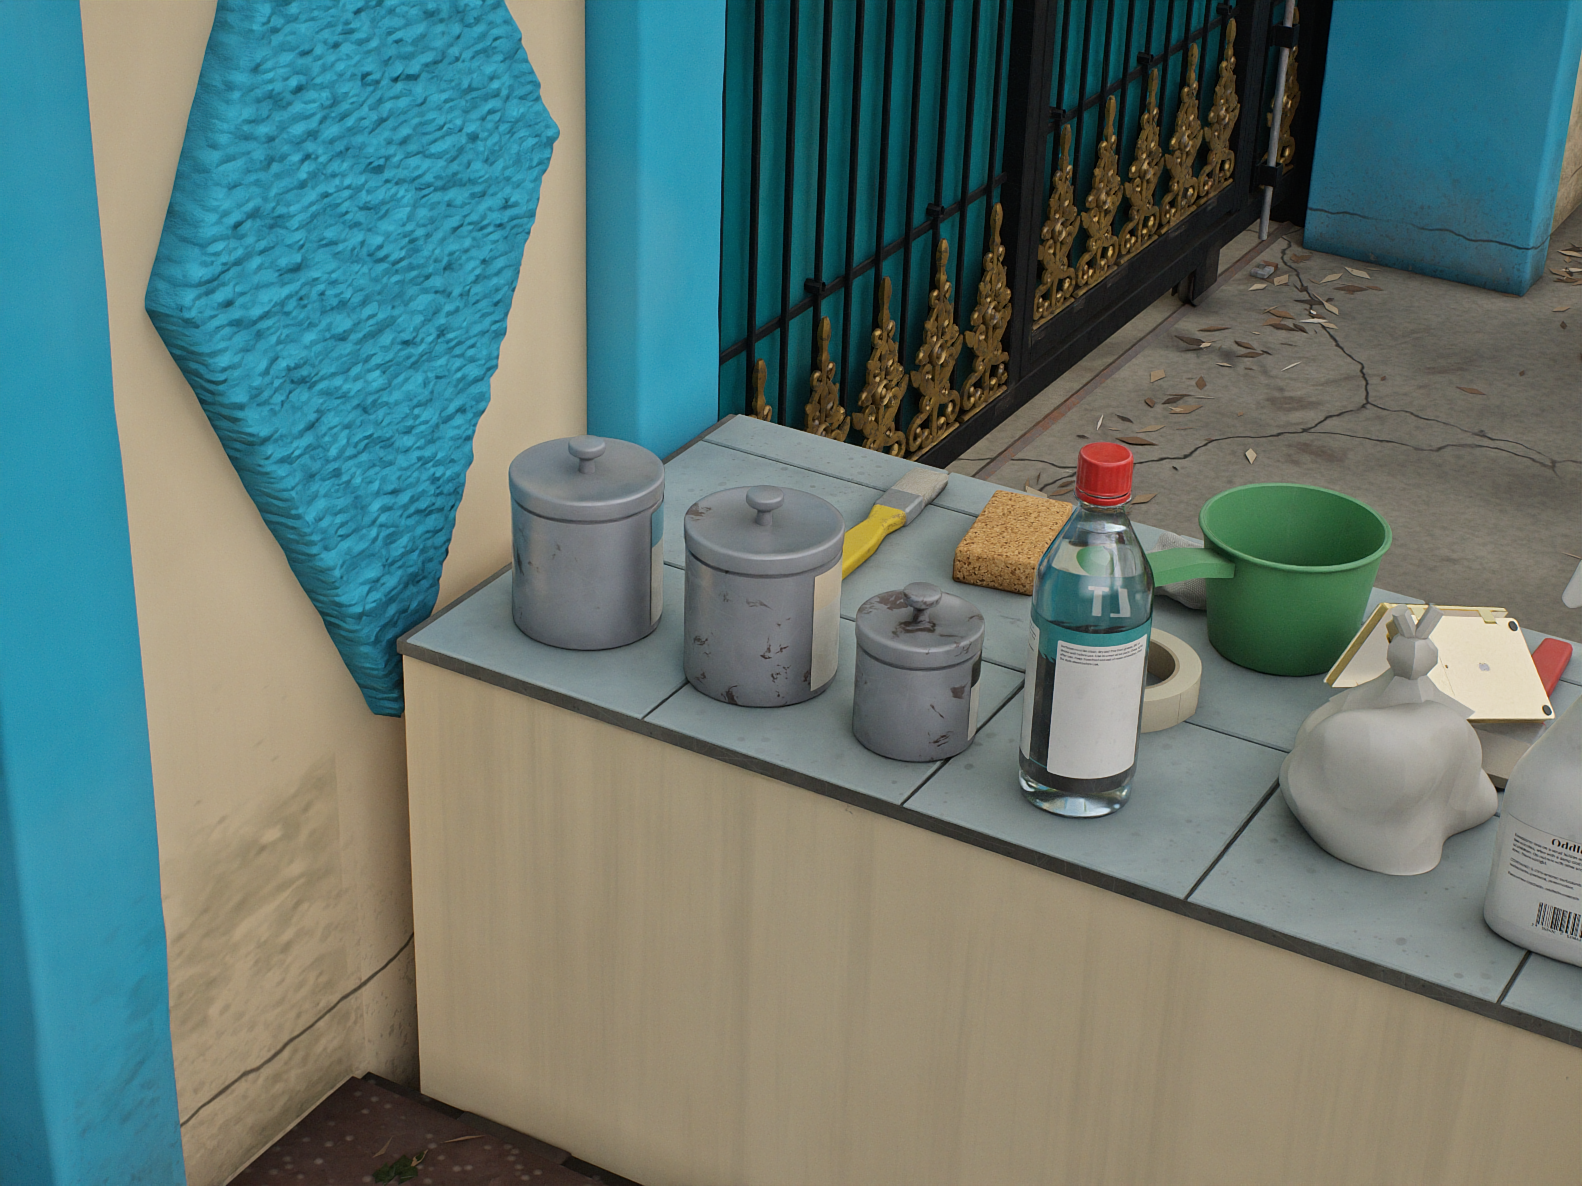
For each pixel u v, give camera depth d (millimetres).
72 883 1769
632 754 1951
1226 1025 1787
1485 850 1808
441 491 2056
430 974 2152
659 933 2009
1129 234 4318
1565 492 4108
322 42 1792
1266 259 4883
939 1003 1902
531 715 1985
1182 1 4330
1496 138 4676
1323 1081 1767
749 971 1980
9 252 1572
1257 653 1990
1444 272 4819
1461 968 1694
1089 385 4375
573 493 1954
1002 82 3826
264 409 1839
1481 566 3895
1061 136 3996
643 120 2123
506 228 2032
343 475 1939
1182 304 4690
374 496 1981
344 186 1854
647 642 2010
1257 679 1992
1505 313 4704
